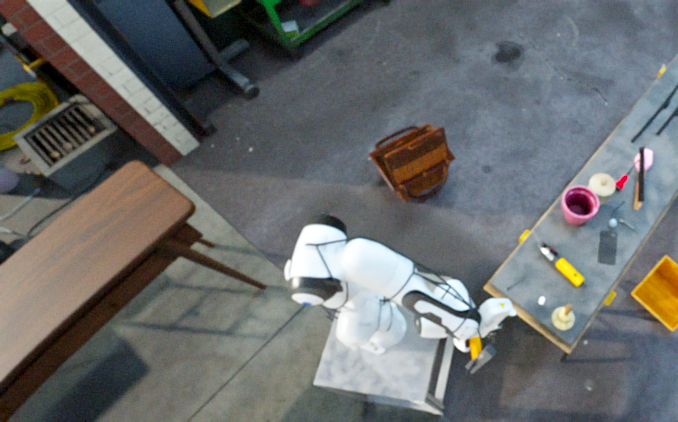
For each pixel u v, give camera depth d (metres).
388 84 3.128
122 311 2.325
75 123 2.677
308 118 2.959
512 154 2.911
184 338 2.281
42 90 2.941
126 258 1.667
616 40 3.451
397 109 3.031
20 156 2.714
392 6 3.496
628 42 3.449
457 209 2.708
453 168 2.839
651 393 2.283
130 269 1.671
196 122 2.777
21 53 2.454
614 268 1.790
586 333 2.408
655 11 3.635
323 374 1.577
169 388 2.170
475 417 2.190
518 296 1.717
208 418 2.120
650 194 1.956
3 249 2.315
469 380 2.267
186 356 2.242
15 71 3.022
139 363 2.214
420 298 1.127
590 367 2.328
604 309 2.474
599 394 2.269
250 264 2.481
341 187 2.735
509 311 1.400
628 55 3.383
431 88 3.130
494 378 2.278
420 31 3.383
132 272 1.775
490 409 2.210
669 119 2.140
